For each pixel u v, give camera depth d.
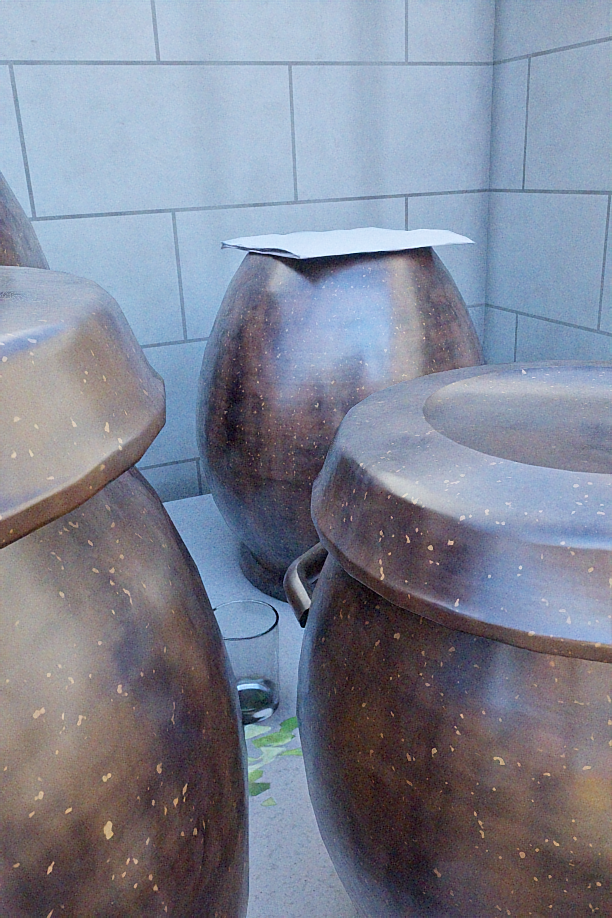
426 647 0.347
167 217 1.163
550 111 1.184
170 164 1.142
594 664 0.312
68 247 1.123
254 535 0.908
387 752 0.356
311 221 1.250
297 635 0.881
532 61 1.201
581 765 0.308
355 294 0.809
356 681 0.376
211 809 0.276
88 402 0.230
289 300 0.820
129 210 1.140
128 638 0.253
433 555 0.319
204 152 1.155
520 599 0.298
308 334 0.808
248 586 0.988
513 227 1.311
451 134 1.297
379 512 0.344
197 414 0.937
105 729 0.234
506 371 0.484
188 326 1.225
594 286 1.162
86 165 1.100
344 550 0.360
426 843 0.344
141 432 0.248
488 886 0.330
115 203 1.130
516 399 0.436
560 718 0.311
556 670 0.316
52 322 0.231
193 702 0.280
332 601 0.411
